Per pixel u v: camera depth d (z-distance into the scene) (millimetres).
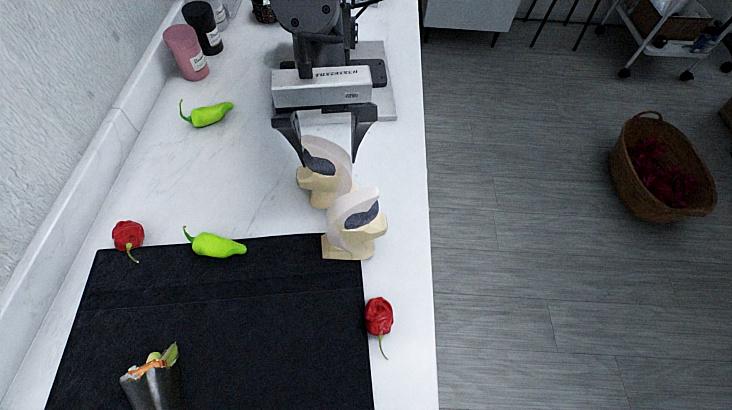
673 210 1448
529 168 1747
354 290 476
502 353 1289
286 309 458
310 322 451
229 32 764
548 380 1249
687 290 1449
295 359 428
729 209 1672
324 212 542
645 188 1500
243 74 696
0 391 392
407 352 442
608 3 2338
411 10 840
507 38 2305
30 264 419
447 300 1383
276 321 450
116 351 424
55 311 449
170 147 593
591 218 1611
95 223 515
